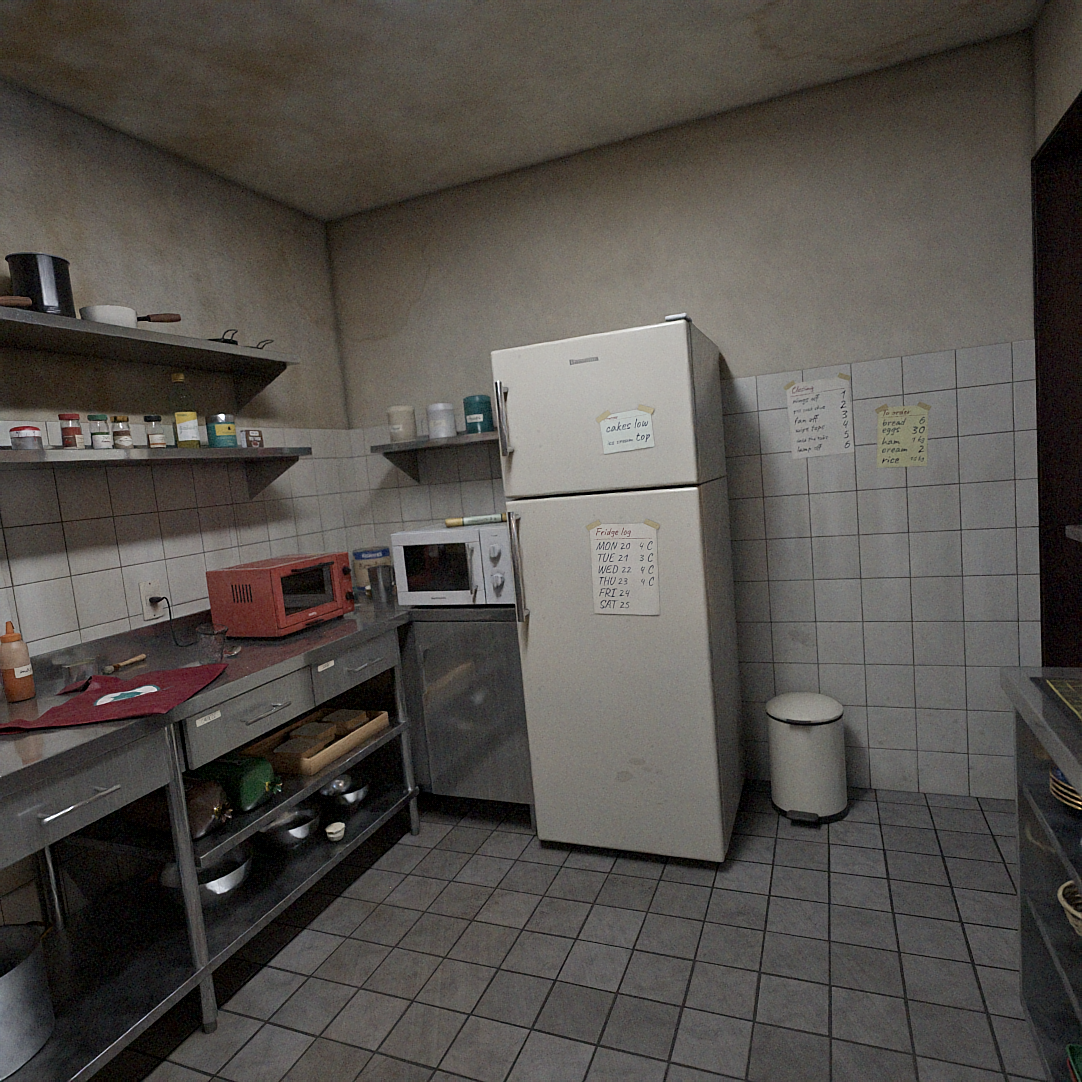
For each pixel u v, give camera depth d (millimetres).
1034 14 2004
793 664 2558
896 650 2422
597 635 2127
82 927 1834
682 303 2543
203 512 2390
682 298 2541
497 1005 1658
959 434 2269
